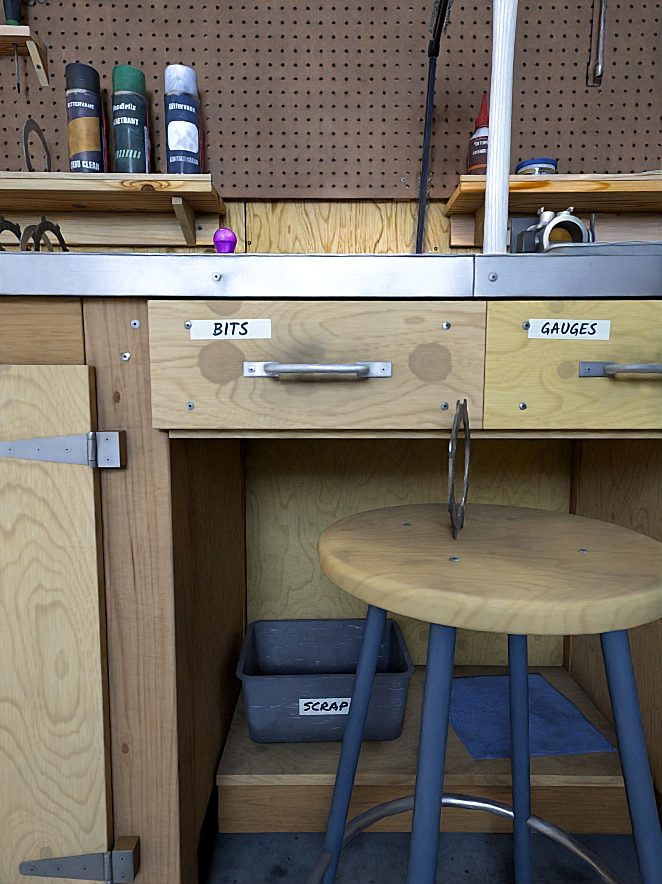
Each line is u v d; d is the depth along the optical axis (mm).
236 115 1159
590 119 1163
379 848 951
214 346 604
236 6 1137
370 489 1210
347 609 1239
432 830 445
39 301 618
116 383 628
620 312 602
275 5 1137
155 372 606
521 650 664
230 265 595
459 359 606
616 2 1140
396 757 949
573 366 608
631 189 1059
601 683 1087
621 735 491
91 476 619
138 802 684
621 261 597
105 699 657
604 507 1071
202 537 821
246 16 1139
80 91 1068
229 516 1041
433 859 446
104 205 1143
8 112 1157
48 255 593
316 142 1166
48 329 621
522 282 599
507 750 967
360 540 531
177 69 1066
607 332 603
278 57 1147
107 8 1136
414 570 446
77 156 1080
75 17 1138
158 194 1074
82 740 653
